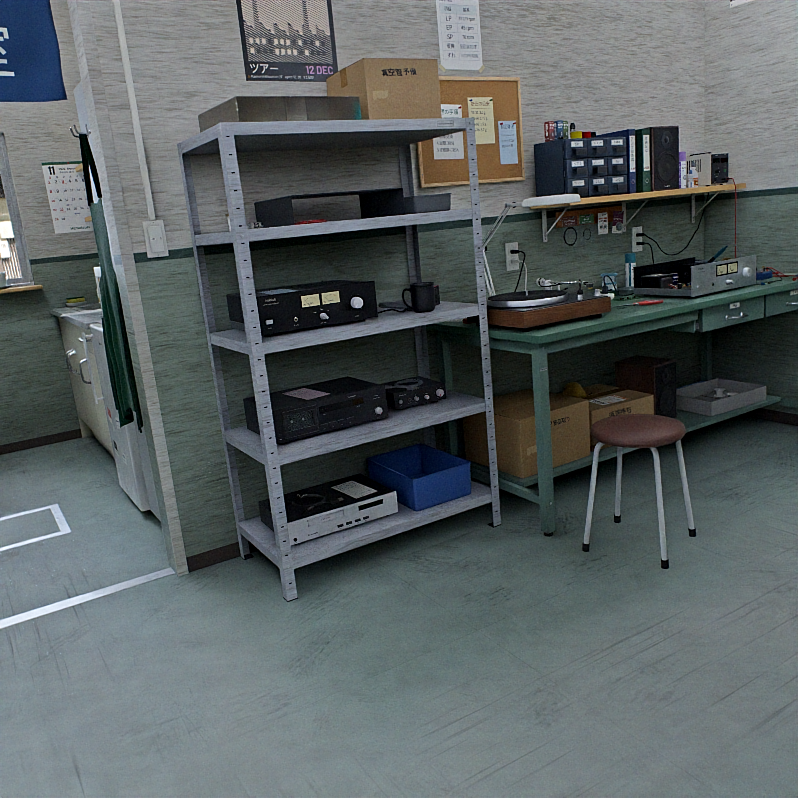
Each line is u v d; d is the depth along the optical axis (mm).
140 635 2337
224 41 2526
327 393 2588
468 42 3022
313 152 2751
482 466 3097
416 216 2491
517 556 2621
